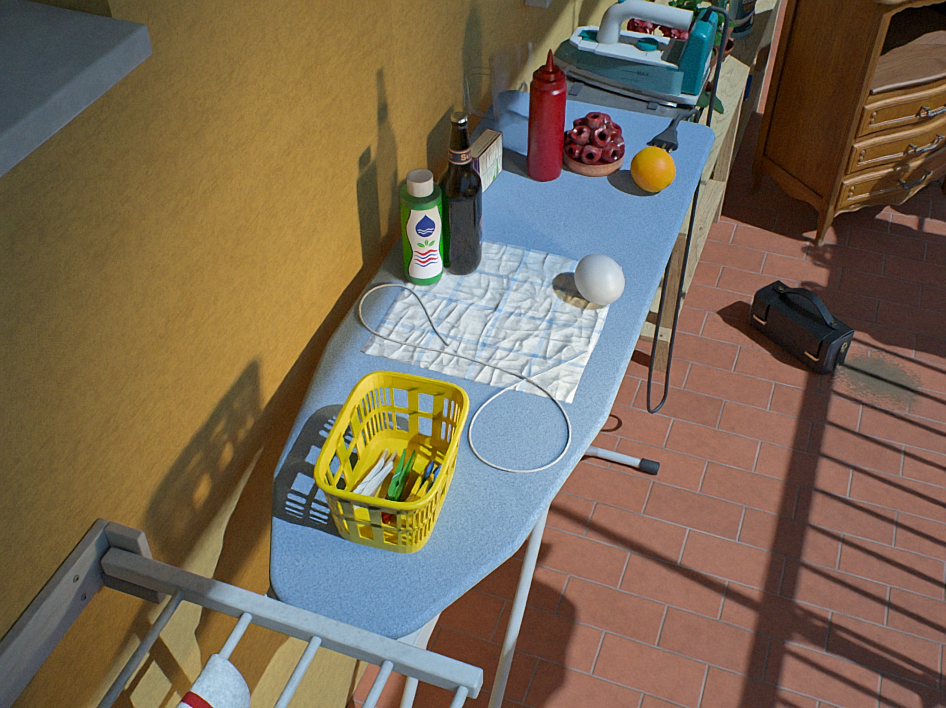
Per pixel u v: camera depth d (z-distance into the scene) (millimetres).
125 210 976
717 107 2334
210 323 1170
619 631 2102
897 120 2779
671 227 1596
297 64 1219
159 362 1091
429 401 1336
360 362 1387
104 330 989
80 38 866
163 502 1167
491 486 1237
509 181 1684
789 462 2419
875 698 2003
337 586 1138
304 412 1322
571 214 1621
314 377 1368
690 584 2182
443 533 1188
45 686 1040
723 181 2978
